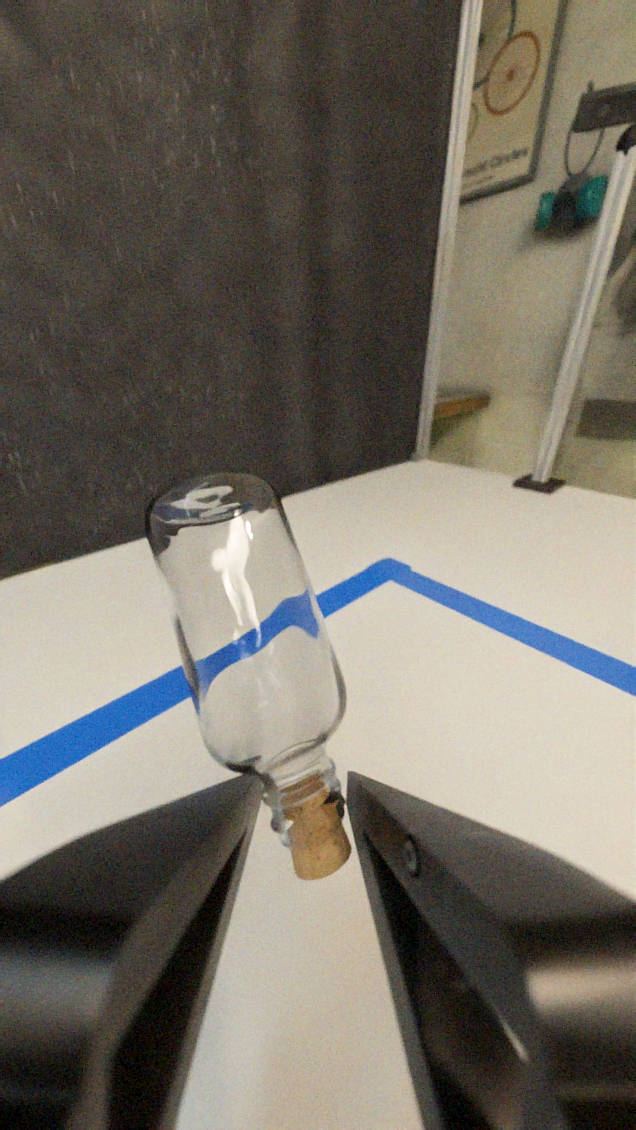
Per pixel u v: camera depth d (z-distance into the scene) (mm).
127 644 280
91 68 299
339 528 467
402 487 614
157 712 224
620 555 389
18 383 334
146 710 225
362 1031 115
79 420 372
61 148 301
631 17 768
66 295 333
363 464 684
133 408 402
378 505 539
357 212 501
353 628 291
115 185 333
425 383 710
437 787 181
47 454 366
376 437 689
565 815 169
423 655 263
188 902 51
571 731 207
